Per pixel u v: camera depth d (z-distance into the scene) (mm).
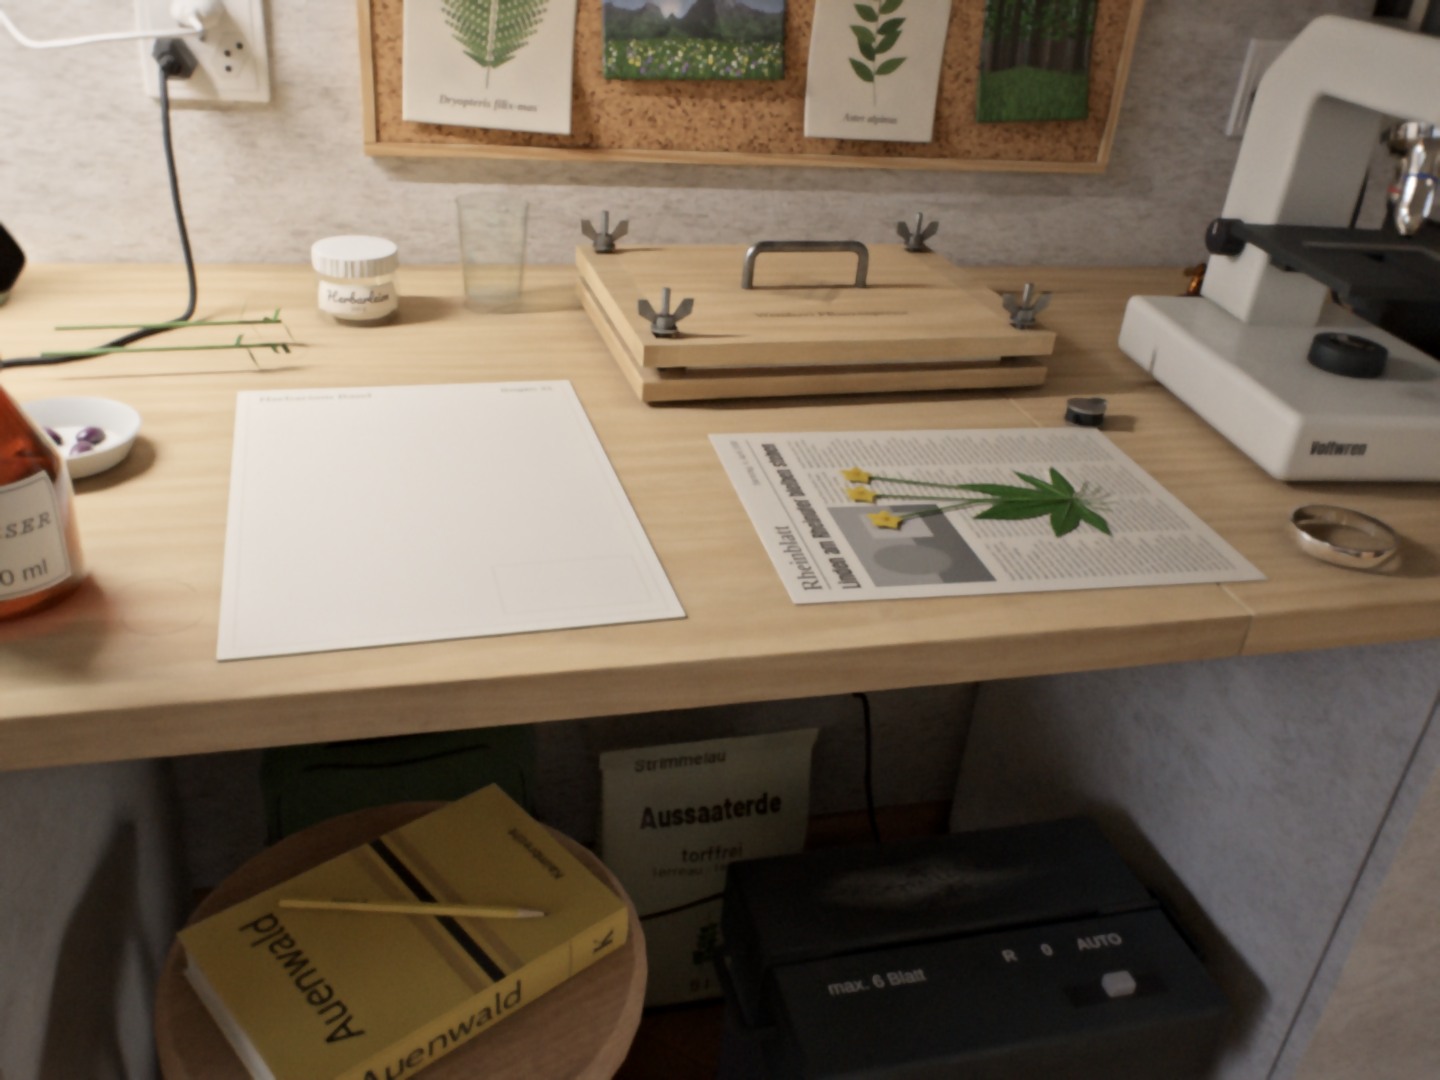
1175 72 1135
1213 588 666
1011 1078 889
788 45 1022
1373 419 771
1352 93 794
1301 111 845
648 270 931
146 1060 985
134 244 980
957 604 629
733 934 1000
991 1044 873
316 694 524
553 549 640
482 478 703
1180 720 1045
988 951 948
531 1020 750
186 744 520
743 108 1038
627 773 1200
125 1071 910
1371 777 844
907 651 597
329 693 526
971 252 1171
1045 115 1098
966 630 608
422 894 783
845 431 808
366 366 837
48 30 895
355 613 574
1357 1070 958
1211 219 1221
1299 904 919
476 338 899
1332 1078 955
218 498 662
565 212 1054
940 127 1090
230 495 662
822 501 714
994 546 684
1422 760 804
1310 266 784
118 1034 895
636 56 990
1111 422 860
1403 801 821
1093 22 1078
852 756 1451
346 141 983
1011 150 1118
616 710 569
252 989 710
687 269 942
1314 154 857
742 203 1090
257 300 931
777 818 1247
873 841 1505
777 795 1244
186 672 528
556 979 767
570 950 765
